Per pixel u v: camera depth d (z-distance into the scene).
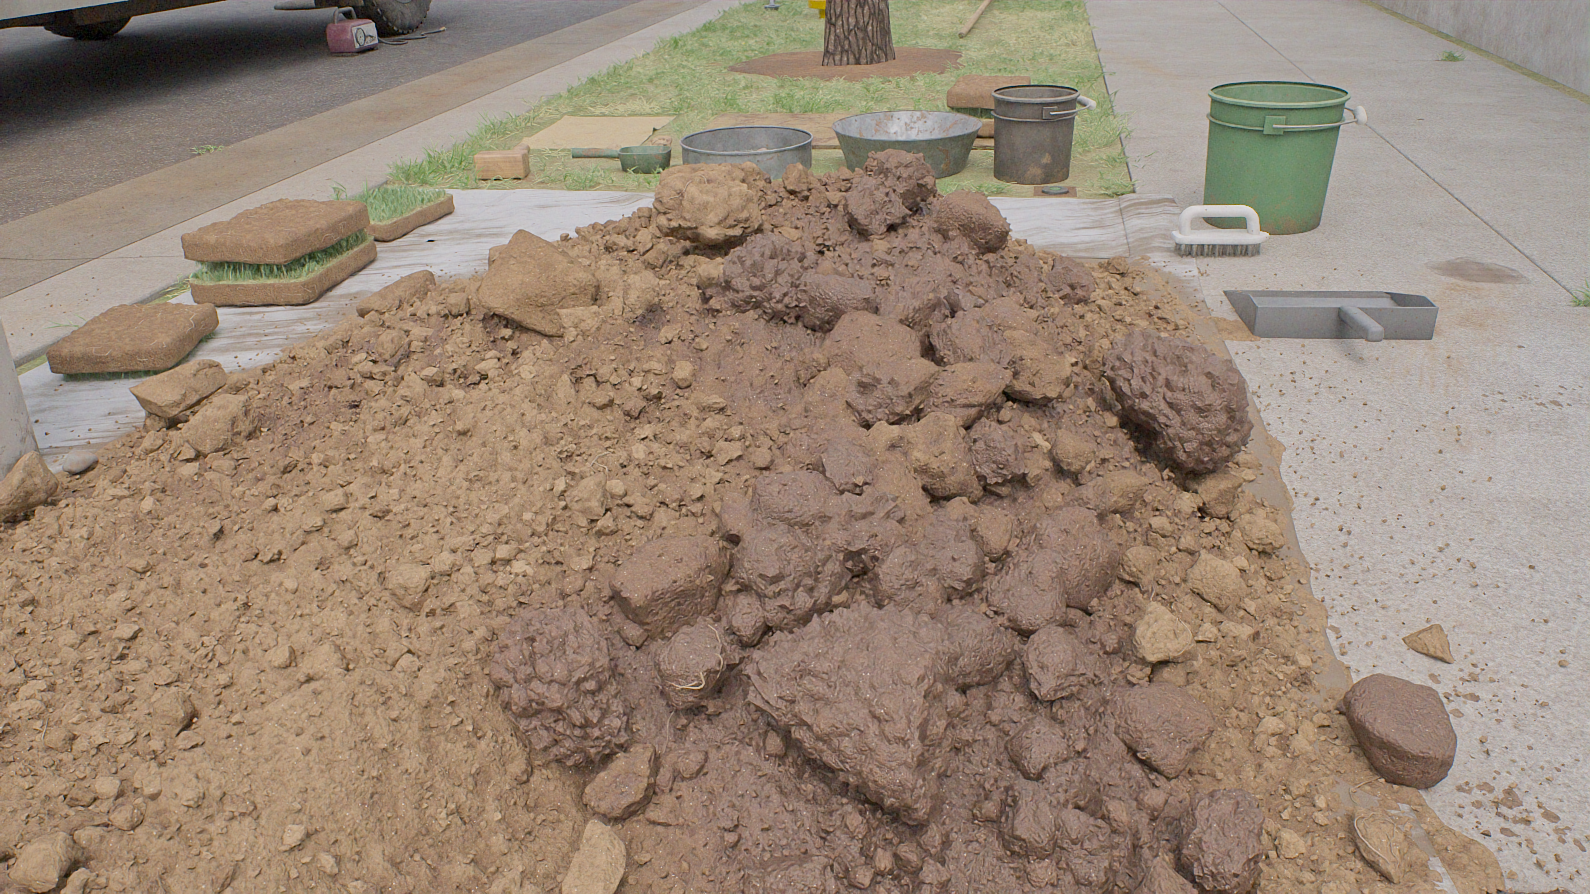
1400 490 1.283
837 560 0.868
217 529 1.079
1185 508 1.115
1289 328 1.687
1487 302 1.803
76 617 1.022
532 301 1.242
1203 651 0.974
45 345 1.853
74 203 2.749
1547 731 0.928
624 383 1.090
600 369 1.088
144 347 1.704
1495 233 2.117
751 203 1.290
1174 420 1.134
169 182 2.922
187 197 2.782
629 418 1.073
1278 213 2.132
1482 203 2.297
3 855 0.766
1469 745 0.916
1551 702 0.959
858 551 0.871
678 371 1.086
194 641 0.992
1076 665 0.848
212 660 0.963
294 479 1.131
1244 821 0.760
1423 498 1.266
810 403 1.015
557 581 0.877
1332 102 2.046
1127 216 2.303
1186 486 1.199
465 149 2.900
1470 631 1.049
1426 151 2.703
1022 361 1.076
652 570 0.836
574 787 0.794
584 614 0.797
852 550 0.867
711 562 0.860
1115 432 1.182
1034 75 3.861
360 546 1.026
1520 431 1.402
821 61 4.288
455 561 0.911
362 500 1.044
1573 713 0.946
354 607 0.978
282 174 2.952
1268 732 0.926
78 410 1.622
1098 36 4.629
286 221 2.050
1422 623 1.062
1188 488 1.190
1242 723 0.927
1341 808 0.856
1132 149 2.821
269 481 1.129
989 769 0.796
